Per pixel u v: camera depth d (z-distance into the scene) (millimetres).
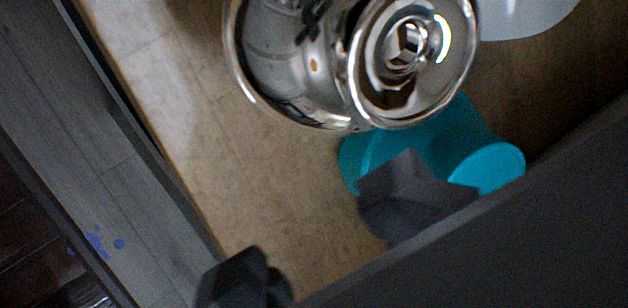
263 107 330
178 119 380
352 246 504
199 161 400
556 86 541
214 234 432
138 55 351
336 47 291
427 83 309
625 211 80
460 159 393
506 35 418
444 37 303
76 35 1052
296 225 464
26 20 1282
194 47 365
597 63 555
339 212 480
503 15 408
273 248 463
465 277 89
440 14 296
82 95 1408
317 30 286
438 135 411
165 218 1658
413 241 104
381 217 141
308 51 290
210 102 386
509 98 518
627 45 565
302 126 325
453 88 315
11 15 1264
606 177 87
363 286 102
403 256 102
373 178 149
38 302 1582
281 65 295
